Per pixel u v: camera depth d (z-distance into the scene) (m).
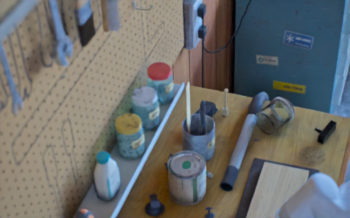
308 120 2.235
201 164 1.944
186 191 1.949
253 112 2.219
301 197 1.380
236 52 3.002
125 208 1.993
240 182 2.047
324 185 1.363
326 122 2.224
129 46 1.732
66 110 1.449
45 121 1.364
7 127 1.220
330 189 1.363
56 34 1.264
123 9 1.641
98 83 1.588
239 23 2.890
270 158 2.115
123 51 1.699
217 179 2.062
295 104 3.077
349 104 3.609
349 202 1.364
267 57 2.957
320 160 2.097
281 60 2.940
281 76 2.999
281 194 1.973
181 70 2.332
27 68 1.247
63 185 1.512
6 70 1.117
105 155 1.568
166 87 1.843
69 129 1.484
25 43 1.220
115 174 1.613
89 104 1.563
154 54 1.936
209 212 1.899
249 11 2.830
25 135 1.293
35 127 1.327
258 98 2.269
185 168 1.942
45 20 1.275
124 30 1.676
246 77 3.076
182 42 2.179
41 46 1.282
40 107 1.330
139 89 1.780
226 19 2.823
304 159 2.104
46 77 1.329
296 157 2.112
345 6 2.672
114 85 1.689
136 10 1.726
